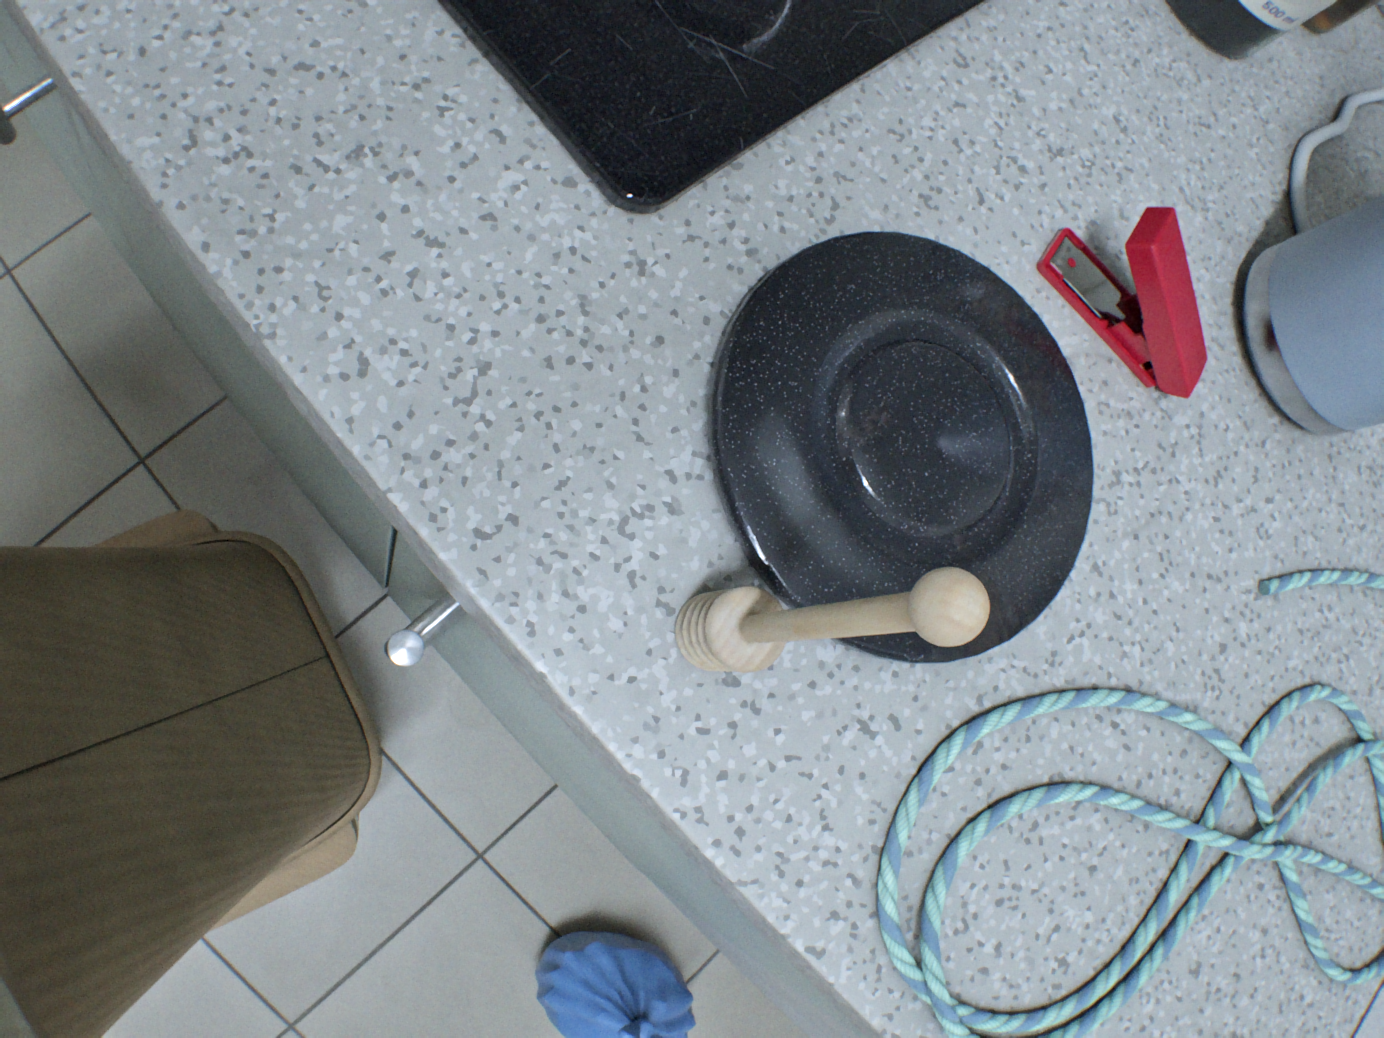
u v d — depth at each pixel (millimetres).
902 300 257
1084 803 267
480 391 226
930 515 248
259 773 522
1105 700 269
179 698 460
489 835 1031
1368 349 274
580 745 480
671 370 245
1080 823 266
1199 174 336
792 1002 749
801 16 270
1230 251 334
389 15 234
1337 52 402
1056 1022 247
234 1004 900
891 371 251
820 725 242
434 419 222
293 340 213
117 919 286
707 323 250
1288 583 308
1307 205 361
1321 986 295
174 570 527
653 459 239
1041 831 261
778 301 245
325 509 811
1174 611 292
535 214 239
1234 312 328
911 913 242
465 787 1032
